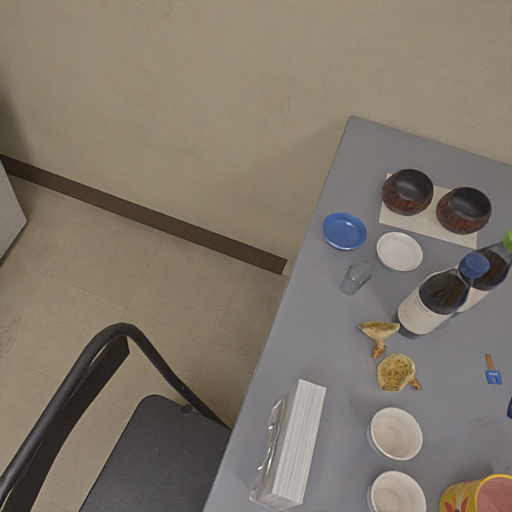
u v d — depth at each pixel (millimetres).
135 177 1595
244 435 742
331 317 839
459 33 856
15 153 1769
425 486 716
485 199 902
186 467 985
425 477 721
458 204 946
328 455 732
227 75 1123
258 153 1287
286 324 830
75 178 1746
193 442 1008
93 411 1478
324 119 1116
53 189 1861
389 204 922
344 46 957
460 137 1018
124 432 1013
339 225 918
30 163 1784
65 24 1189
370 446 740
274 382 782
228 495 702
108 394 1503
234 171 1381
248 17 987
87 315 1625
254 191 1418
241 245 1668
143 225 1802
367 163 1006
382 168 1001
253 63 1070
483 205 916
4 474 662
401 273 885
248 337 1606
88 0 1106
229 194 1475
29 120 1570
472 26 839
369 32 916
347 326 832
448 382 791
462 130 1003
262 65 1065
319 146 1186
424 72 936
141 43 1145
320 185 1292
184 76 1175
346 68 993
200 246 1766
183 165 1449
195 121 1282
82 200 1841
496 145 1001
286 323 831
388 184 919
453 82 930
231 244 1688
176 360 1561
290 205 1405
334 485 712
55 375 1526
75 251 1740
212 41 1065
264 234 1571
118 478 971
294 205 1398
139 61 1192
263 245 1623
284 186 1350
